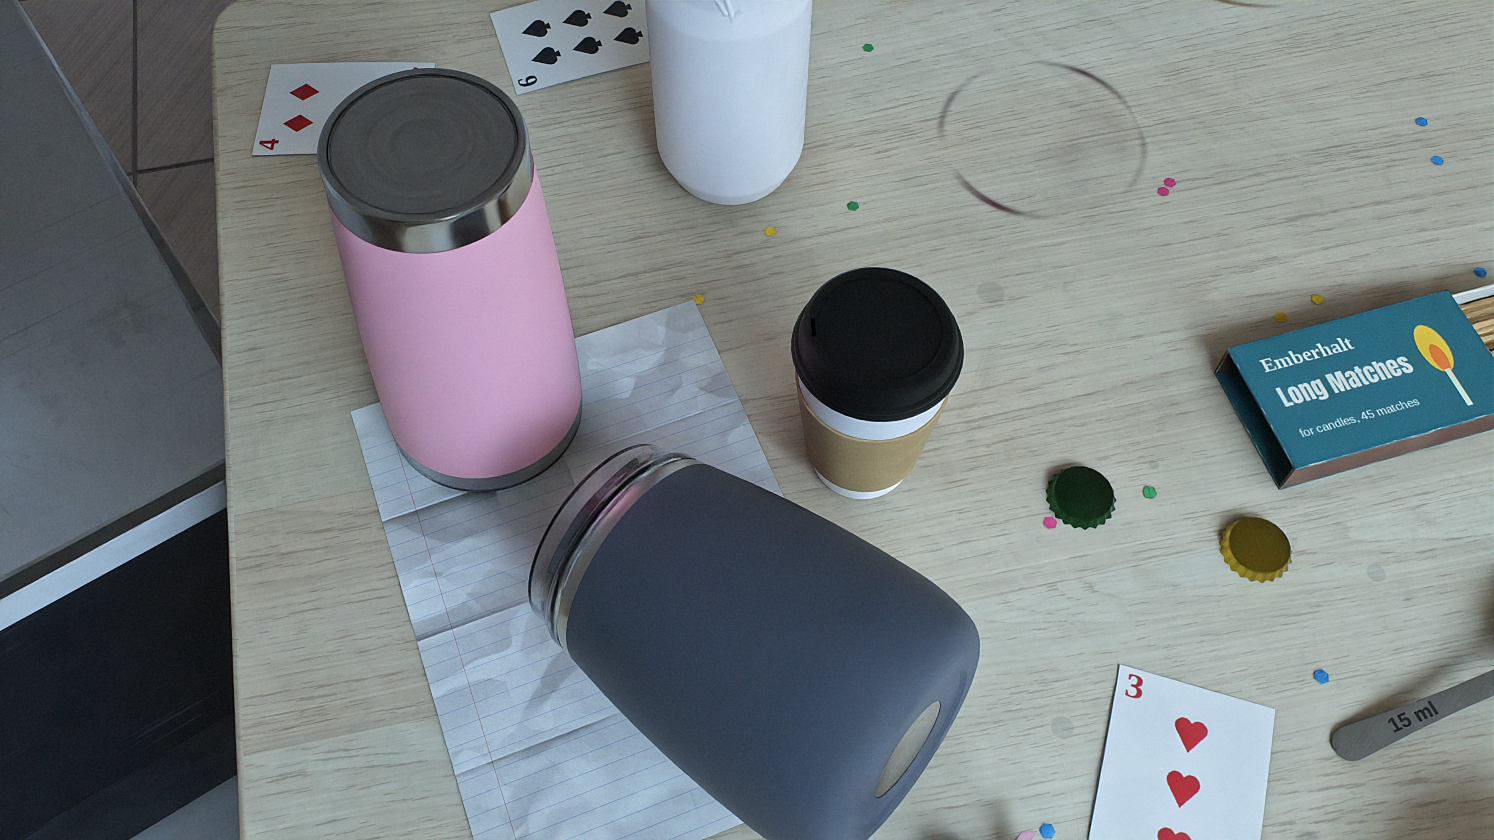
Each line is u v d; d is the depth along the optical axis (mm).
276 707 545
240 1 743
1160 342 629
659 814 522
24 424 652
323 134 460
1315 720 540
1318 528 581
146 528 649
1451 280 645
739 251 656
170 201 1611
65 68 1719
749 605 451
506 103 470
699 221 665
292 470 598
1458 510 585
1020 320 635
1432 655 553
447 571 573
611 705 544
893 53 720
